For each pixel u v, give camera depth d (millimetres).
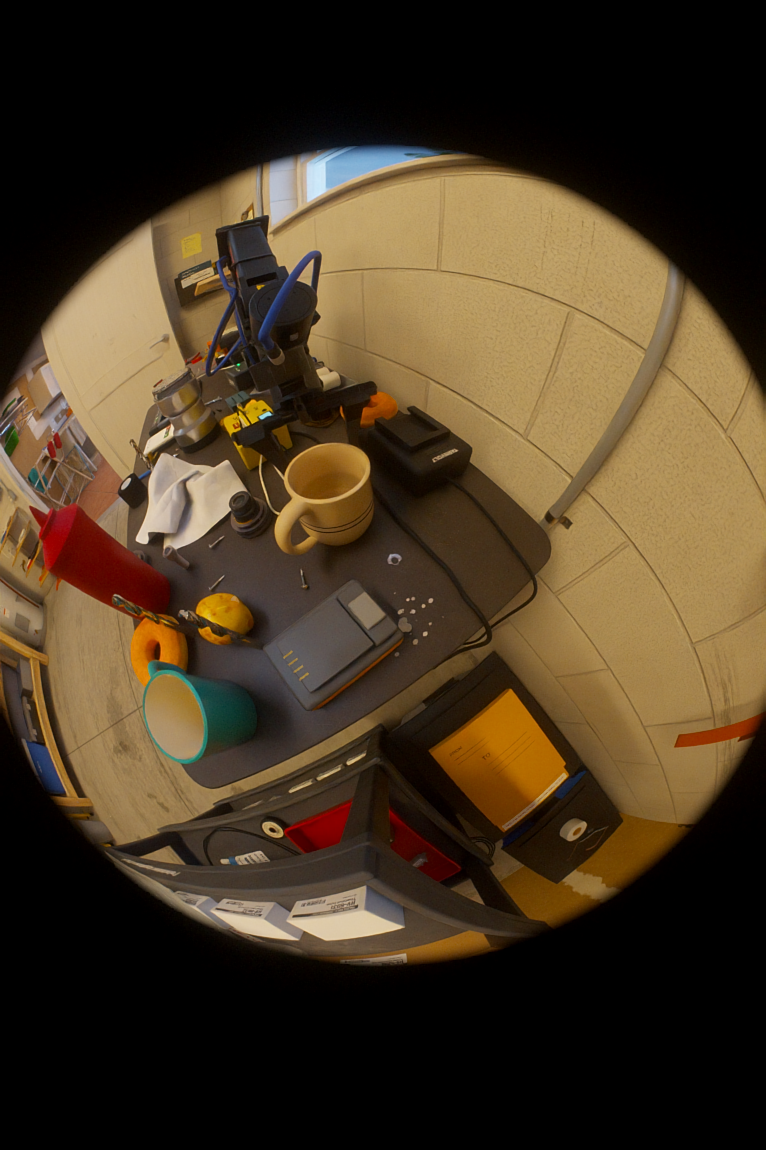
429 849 283
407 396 457
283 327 149
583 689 428
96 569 149
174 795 538
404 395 462
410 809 344
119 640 886
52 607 886
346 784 373
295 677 206
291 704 225
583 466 234
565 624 415
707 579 125
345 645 211
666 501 160
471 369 300
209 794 595
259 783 668
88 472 1684
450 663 922
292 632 215
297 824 294
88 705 634
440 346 311
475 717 540
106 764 469
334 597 242
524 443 310
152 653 223
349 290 342
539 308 155
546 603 442
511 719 517
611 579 281
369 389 251
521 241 88
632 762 287
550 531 355
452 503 338
